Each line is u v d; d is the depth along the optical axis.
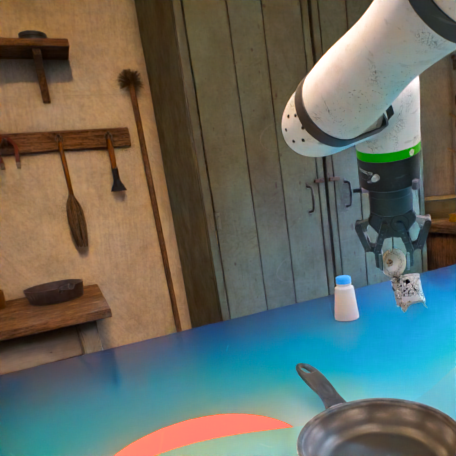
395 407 0.636
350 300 1.119
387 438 0.610
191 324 1.980
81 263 1.753
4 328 1.240
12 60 1.553
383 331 1.026
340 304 1.124
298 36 1.501
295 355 0.947
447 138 2.486
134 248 1.833
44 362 1.320
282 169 1.551
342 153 1.648
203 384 0.859
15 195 1.619
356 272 1.761
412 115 0.678
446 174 2.524
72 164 1.685
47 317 1.307
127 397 0.843
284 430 0.667
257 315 1.269
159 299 1.911
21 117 1.591
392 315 1.129
